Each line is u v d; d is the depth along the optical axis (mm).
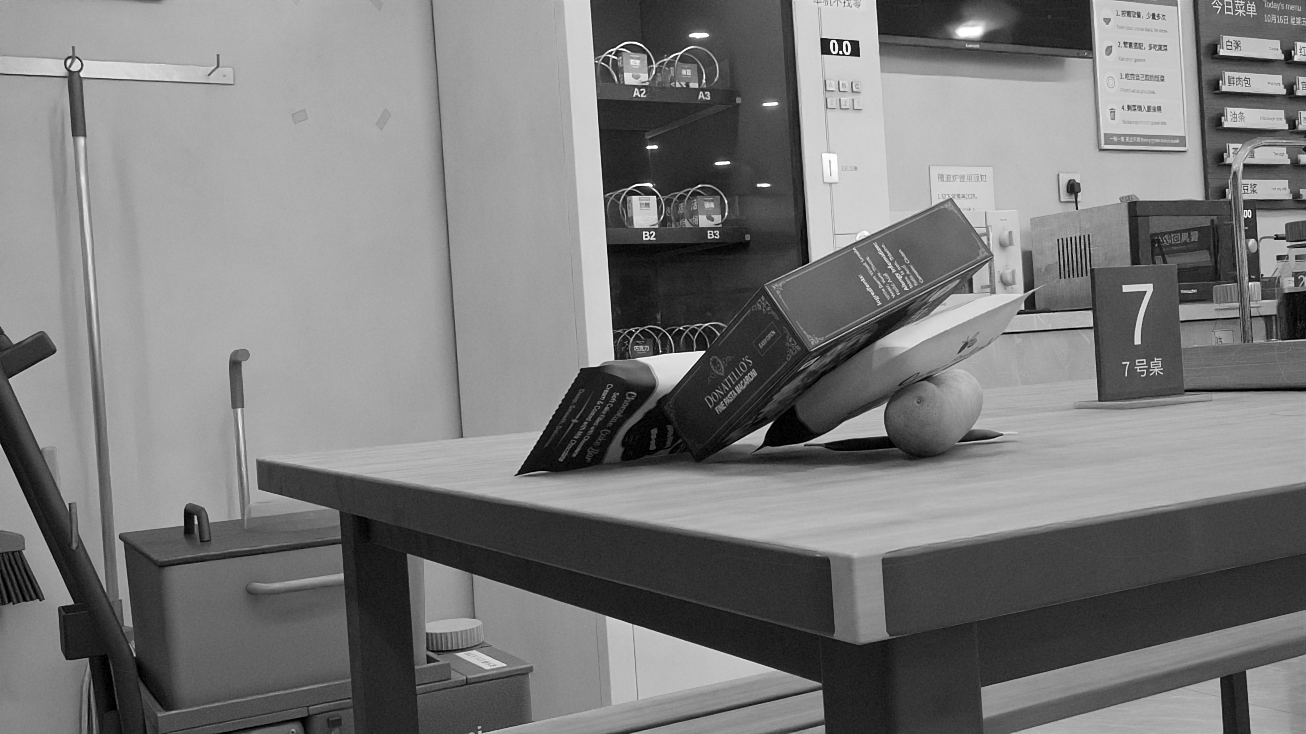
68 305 2612
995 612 370
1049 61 3951
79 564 1465
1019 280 3290
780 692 1387
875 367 594
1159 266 918
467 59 2807
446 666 1663
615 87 2693
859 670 427
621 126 3104
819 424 654
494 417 2805
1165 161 4191
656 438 710
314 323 2850
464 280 2909
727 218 2920
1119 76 4083
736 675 2525
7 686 2545
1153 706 2746
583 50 2395
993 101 3836
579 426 661
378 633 955
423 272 2973
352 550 954
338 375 2873
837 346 599
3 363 1457
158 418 2690
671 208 2859
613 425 672
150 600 1613
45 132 2600
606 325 2405
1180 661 1406
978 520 396
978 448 648
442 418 2987
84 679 2538
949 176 3743
